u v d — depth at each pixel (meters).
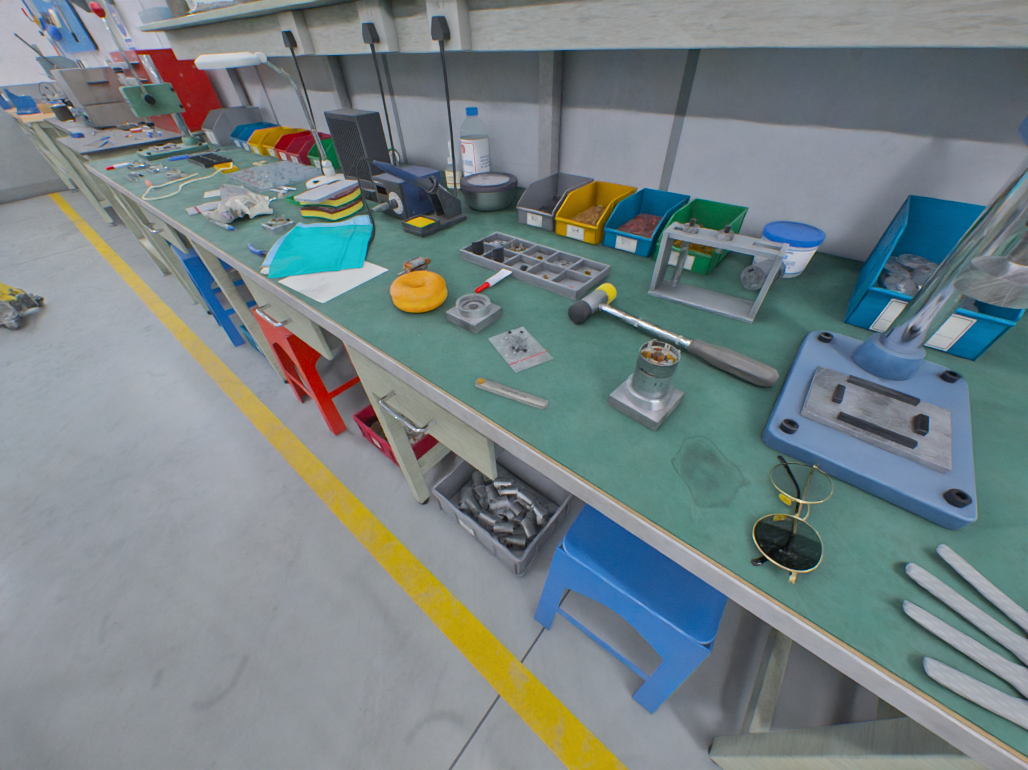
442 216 0.897
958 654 0.258
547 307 0.606
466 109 0.920
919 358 0.414
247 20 1.142
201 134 1.751
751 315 0.553
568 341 0.538
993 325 0.451
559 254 0.722
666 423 0.421
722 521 0.335
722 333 0.541
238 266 0.785
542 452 0.398
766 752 0.568
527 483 1.239
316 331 0.763
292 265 0.724
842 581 0.296
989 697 0.237
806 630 0.276
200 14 1.155
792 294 0.614
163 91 1.511
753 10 0.468
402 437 0.967
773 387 0.457
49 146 2.806
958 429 0.377
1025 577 0.293
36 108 2.772
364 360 0.658
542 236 0.820
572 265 0.672
